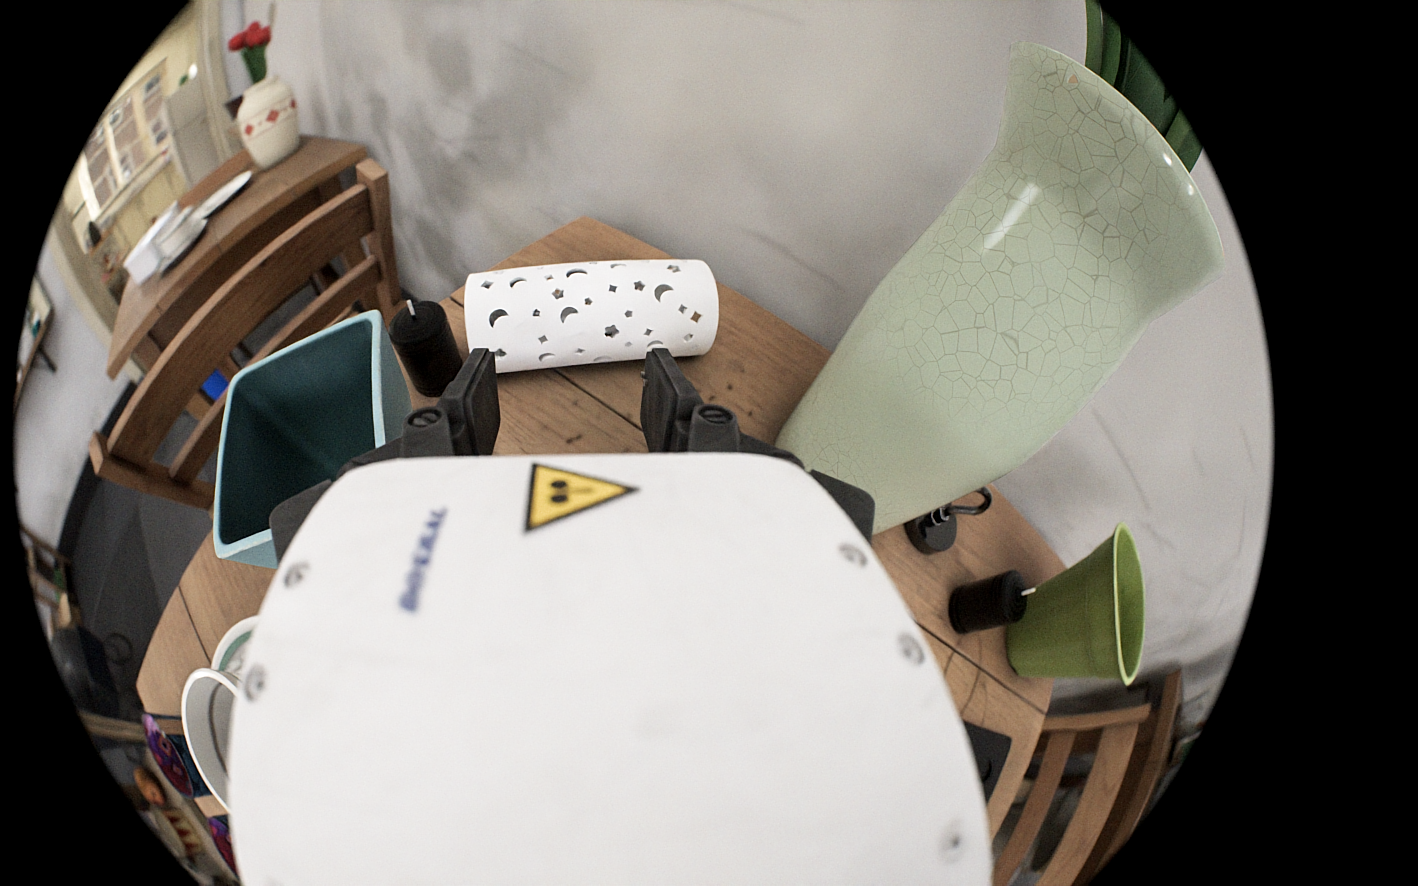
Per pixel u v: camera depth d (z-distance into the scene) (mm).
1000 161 59
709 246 313
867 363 127
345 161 422
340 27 239
